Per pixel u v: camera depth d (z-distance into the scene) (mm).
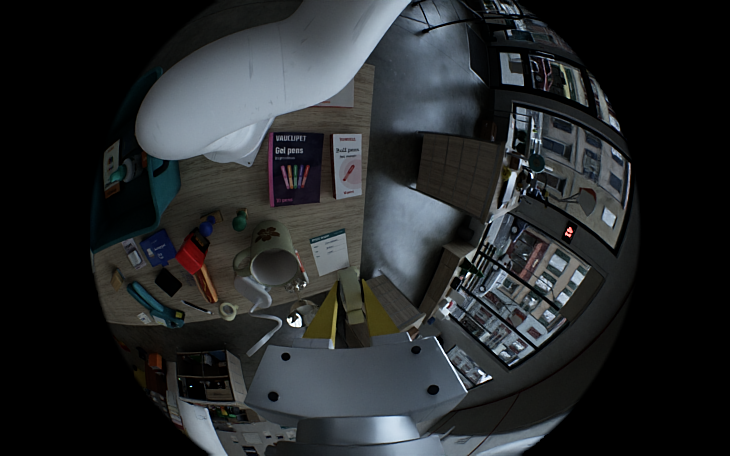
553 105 894
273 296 450
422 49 1027
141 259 154
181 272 254
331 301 161
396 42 902
